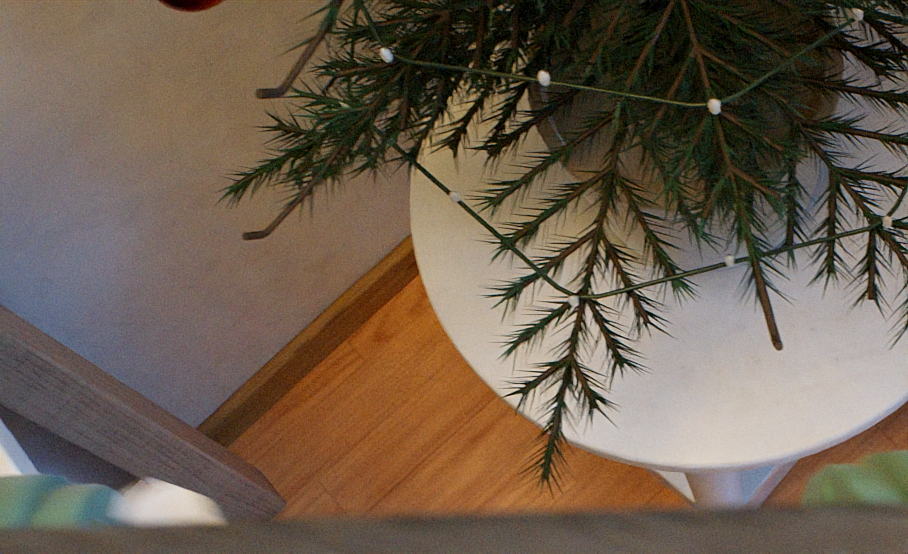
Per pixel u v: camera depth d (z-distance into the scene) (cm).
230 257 112.7
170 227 104.2
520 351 85.7
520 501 128.0
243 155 103.6
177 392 122.7
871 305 82.6
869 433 123.7
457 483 129.3
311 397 133.2
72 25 81.8
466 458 129.5
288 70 99.5
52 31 81.0
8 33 78.7
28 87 83.2
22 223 92.4
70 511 9.1
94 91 87.6
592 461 127.5
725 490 95.7
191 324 116.2
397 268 129.6
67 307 102.9
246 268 115.5
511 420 129.5
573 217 86.7
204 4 64.5
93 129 90.2
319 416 132.7
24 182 89.5
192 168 100.7
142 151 95.4
